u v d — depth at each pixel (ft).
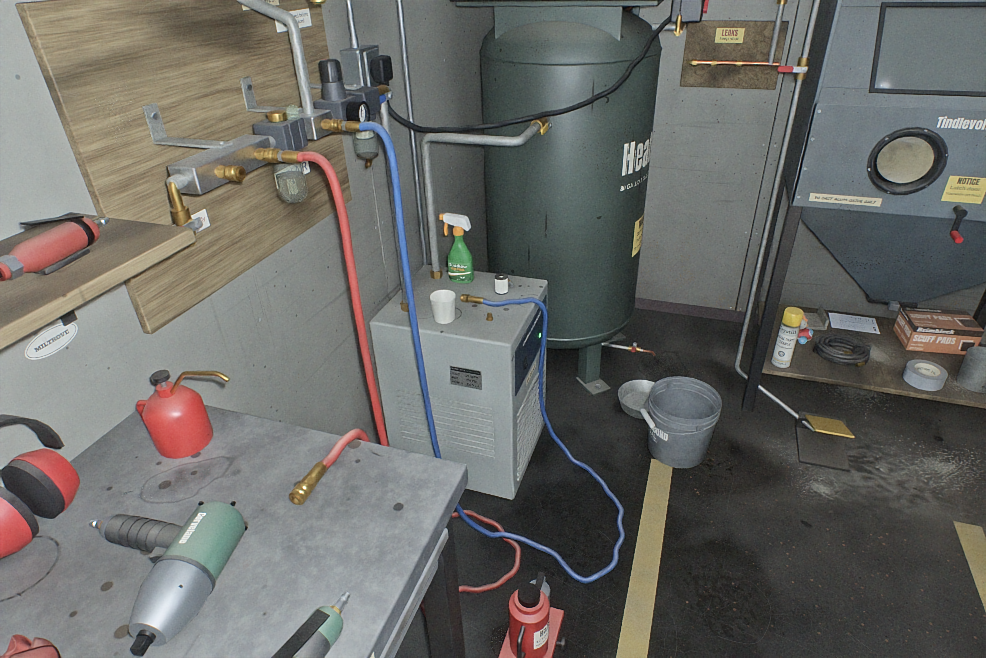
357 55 5.131
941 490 6.643
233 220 4.190
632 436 7.499
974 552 5.970
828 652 5.181
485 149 7.279
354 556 2.696
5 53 2.771
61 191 3.106
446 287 6.458
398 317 5.962
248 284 4.524
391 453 3.238
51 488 2.804
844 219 6.381
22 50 2.836
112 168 3.281
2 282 2.492
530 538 6.257
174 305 3.816
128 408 3.684
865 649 5.194
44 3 2.835
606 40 6.040
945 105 5.557
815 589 5.682
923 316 7.863
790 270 8.981
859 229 6.455
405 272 4.463
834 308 9.056
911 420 7.605
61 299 2.373
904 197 6.024
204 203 3.924
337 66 4.169
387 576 2.605
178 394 3.192
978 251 6.283
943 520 6.305
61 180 3.097
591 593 5.710
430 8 6.599
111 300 3.467
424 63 6.657
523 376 6.089
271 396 4.982
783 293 9.190
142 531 2.665
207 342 4.219
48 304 2.330
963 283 6.780
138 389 3.733
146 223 2.996
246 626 2.430
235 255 4.258
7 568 2.693
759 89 7.926
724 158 8.491
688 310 9.823
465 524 6.431
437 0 6.727
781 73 7.756
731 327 9.527
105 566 2.687
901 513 6.396
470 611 5.590
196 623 2.447
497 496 6.744
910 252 6.562
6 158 2.840
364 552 2.712
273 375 4.966
